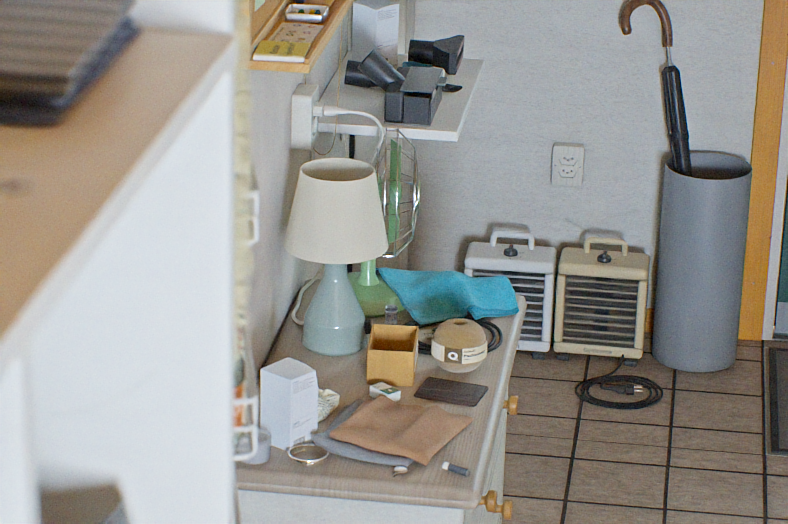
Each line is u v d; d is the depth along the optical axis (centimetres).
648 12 543.5
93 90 141.3
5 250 115.8
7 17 144.9
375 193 374.9
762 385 543.0
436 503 339.1
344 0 372.1
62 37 141.4
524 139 558.7
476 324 376.3
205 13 153.4
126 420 164.9
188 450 165.1
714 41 543.8
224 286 160.2
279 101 378.6
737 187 533.4
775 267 561.5
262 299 376.8
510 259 547.7
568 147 554.3
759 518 479.8
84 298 162.0
